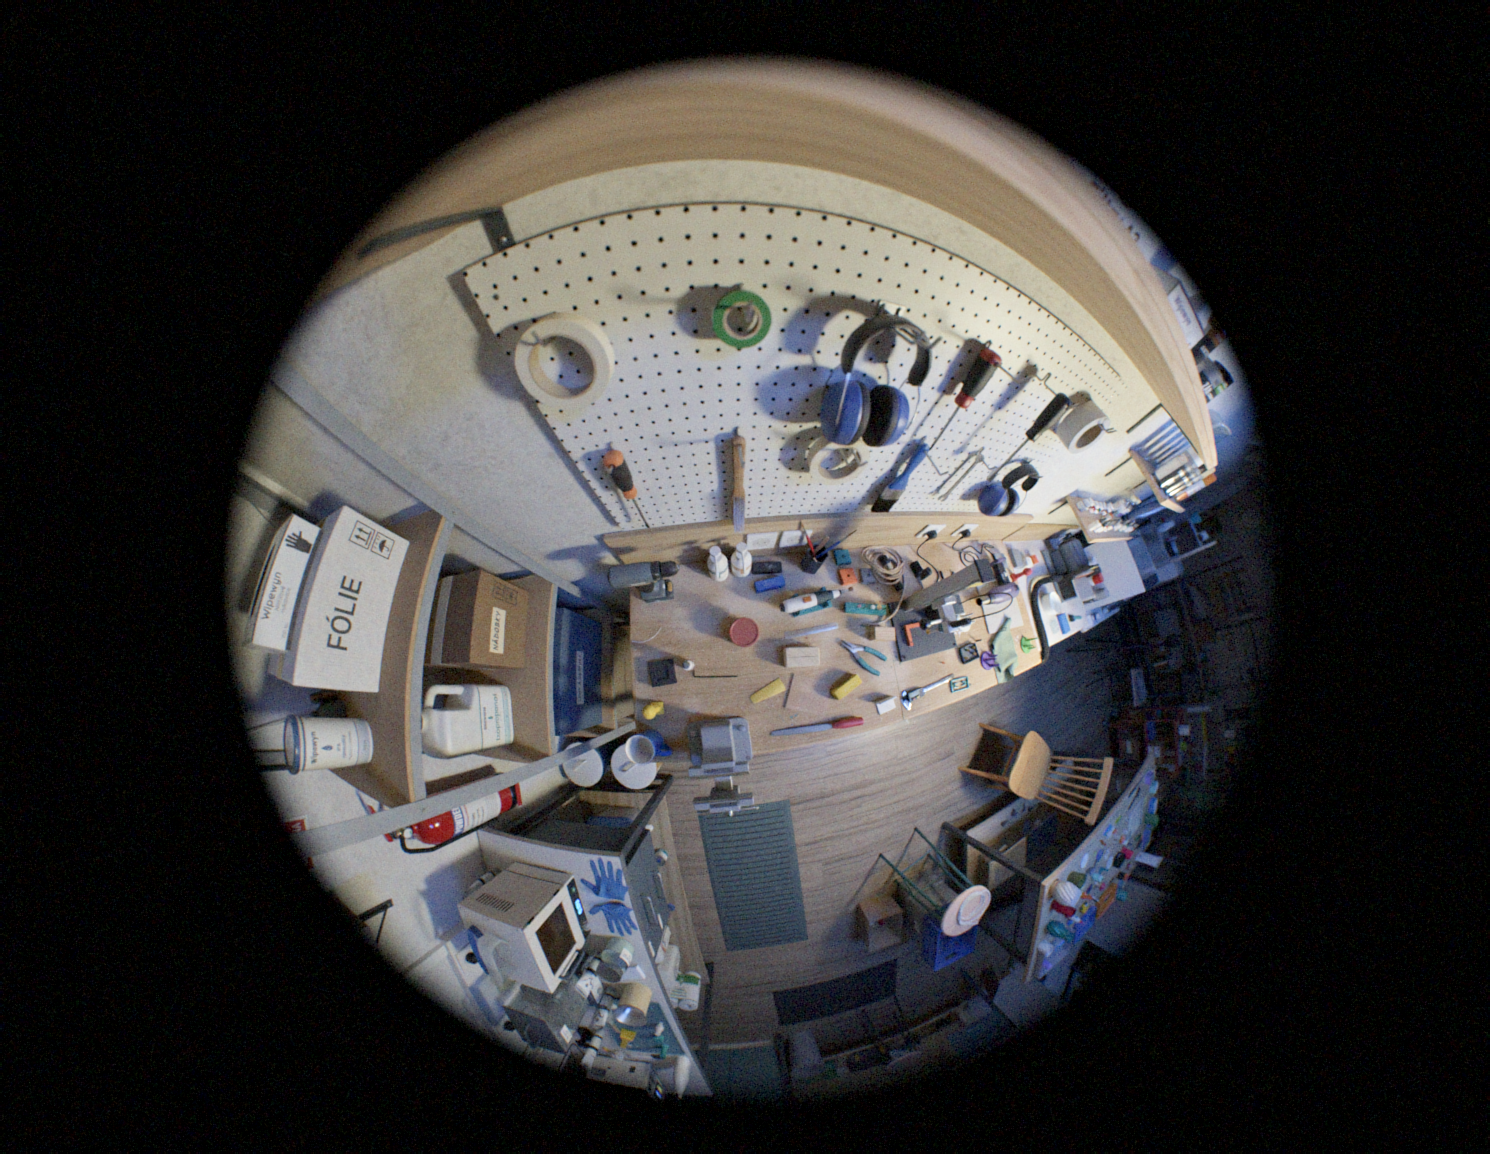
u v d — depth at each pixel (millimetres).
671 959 652
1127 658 1702
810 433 399
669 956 670
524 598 652
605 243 117
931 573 796
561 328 163
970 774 1358
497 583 544
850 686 696
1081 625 884
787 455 445
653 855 731
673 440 378
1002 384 277
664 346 236
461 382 192
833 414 299
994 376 267
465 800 248
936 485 559
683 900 901
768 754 1410
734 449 391
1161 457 339
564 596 1015
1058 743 1400
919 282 167
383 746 170
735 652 743
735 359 267
